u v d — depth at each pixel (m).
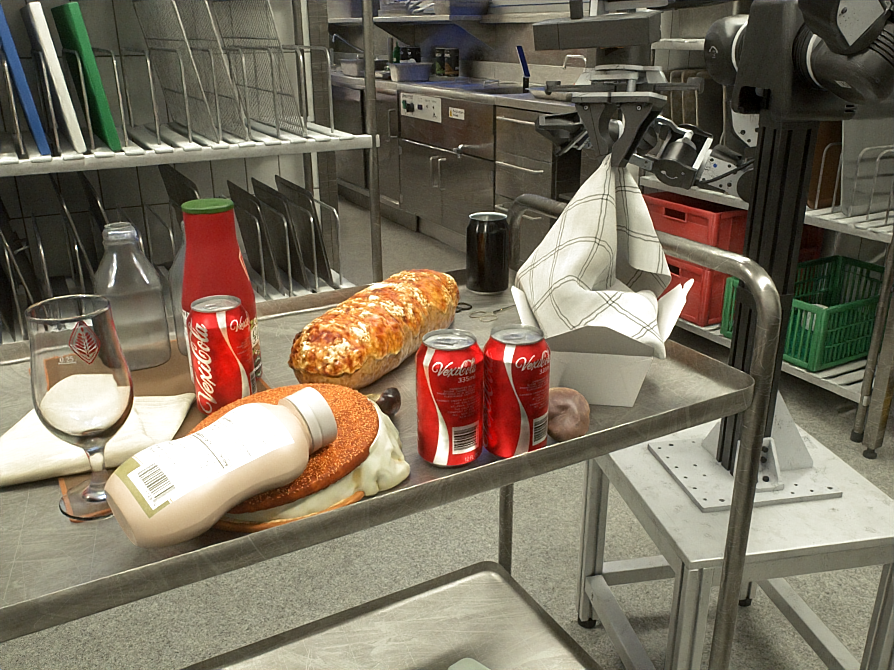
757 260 1.265
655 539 1.303
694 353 0.947
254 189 2.244
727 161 1.338
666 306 0.888
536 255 0.904
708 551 1.202
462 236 4.570
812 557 1.223
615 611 1.572
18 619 0.542
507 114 3.728
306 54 2.427
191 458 0.606
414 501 0.677
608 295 0.826
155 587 0.584
